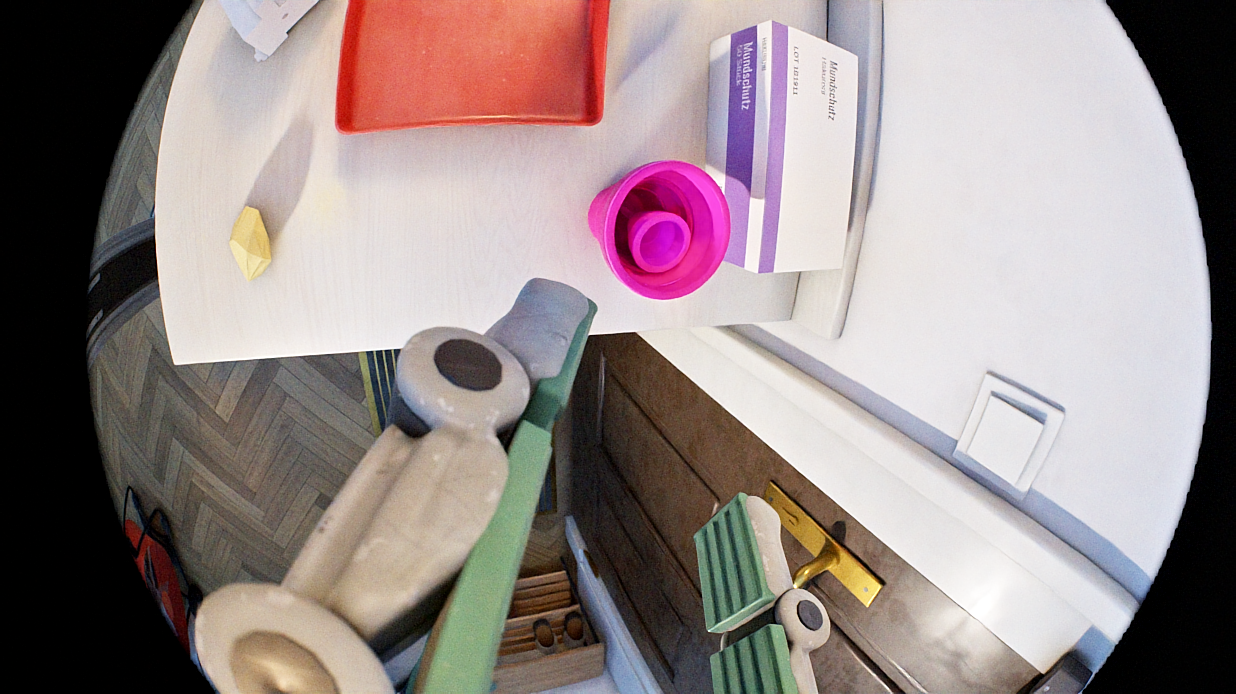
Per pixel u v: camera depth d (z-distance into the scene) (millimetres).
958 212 277
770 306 428
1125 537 119
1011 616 195
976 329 273
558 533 1603
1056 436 203
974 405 271
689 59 298
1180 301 92
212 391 811
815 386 425
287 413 971
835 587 408
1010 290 242
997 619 207
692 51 297
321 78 188
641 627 1001
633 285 247
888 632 329
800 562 465
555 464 1472
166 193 142
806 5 320
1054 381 208
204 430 812
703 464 677
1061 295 201
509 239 293
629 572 1051
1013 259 236
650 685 931
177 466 751
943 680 247
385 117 221
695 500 710
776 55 244
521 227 294
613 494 1096
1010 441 233
